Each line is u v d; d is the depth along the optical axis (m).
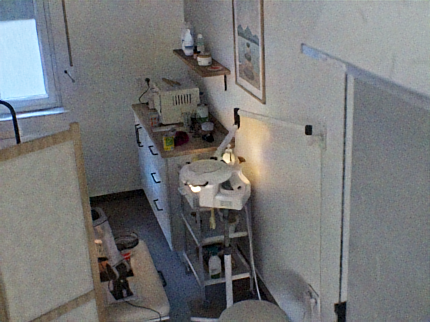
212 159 2.822
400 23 1.481
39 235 2.290
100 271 2.909
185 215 4.218
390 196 1.859
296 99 3.131
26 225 2.241
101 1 5.019
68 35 5.012
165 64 5.350
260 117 3.034
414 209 1.742
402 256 1.842
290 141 3.296
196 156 3.909
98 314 2.572
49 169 2.257
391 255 1.904
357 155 2.022
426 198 1.676
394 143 1.793
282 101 3.324
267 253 3.970
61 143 2.269
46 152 2.232
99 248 3.262
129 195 5.650
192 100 4.741
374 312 2.069
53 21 4.962
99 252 3.270
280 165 3.499
